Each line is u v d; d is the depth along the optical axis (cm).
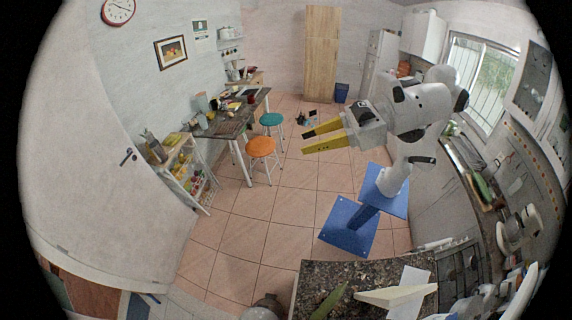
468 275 19.9
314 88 280.9
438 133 44.1
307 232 127.9
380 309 24.2
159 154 72.2
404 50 154.2
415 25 106.9
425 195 102.5
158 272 62.5
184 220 108.8
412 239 109.3
